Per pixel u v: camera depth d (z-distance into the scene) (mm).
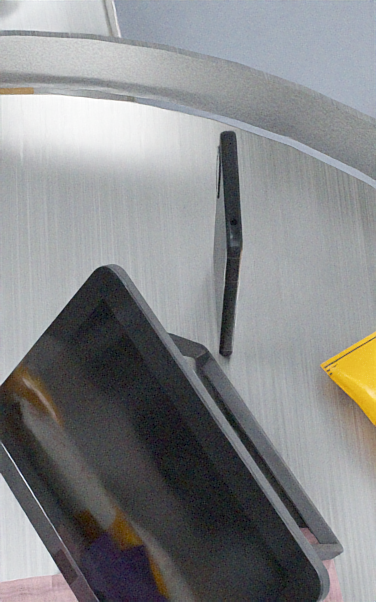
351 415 857
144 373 753
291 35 1880
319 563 702
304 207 906
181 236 898
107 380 771
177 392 740
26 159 917
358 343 859
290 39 1878
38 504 819
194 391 733
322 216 904
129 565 779
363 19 1890
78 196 907
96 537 792
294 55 1869
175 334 874
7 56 912
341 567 823
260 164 917
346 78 1857
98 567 794
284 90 886
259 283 887
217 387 854
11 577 819
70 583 811
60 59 914
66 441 797
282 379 864
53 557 817
